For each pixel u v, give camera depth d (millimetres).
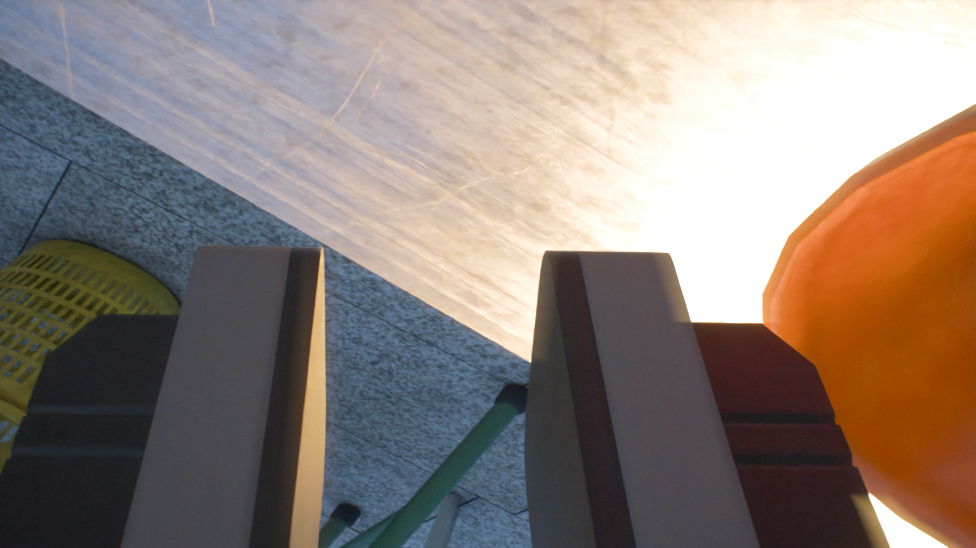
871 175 179
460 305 374
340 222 362
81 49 339
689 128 285
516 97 297
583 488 75
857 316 225
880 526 78
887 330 230
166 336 91
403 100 311
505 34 282
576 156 306
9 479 78
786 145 279
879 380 236
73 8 326
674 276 92
